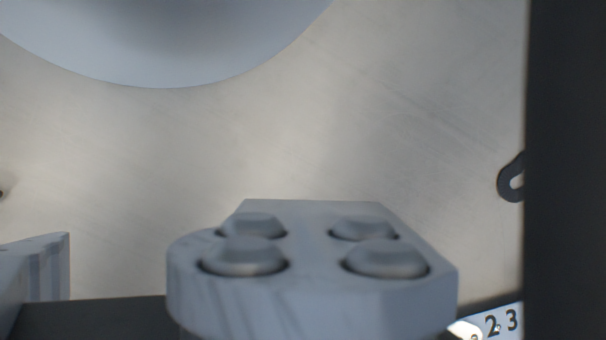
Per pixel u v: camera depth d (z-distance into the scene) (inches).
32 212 6.72
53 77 6.78
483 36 8.62
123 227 7.04
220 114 7.40
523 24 8.85
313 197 7.80
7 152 6.64
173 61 5.37
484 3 8.63
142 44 4.63
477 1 8.59
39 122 6.74
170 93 7.20
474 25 8.57
